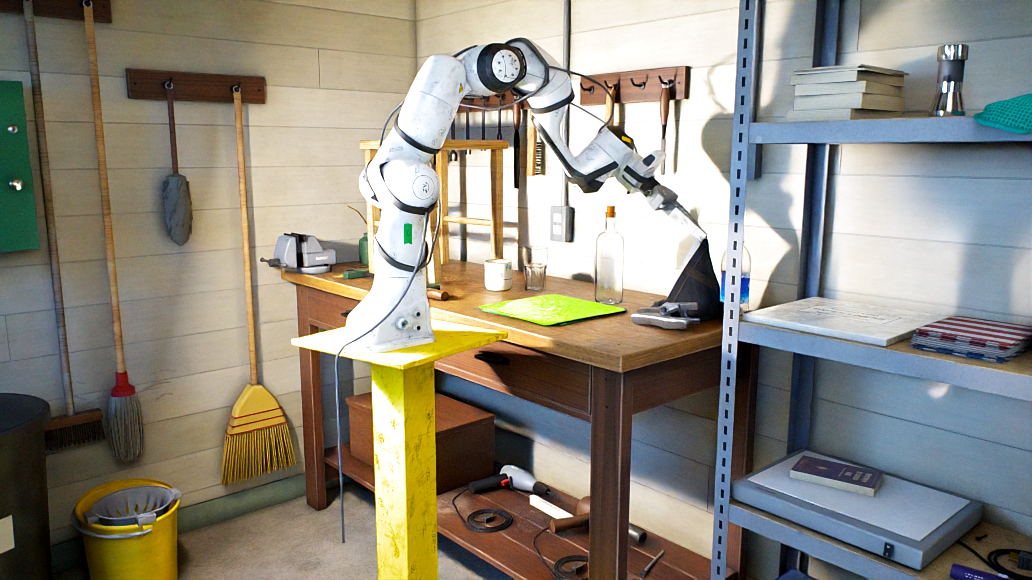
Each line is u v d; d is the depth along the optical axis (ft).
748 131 5.310
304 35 9.097
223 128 8.623
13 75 7.279
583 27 7.919
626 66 7.561
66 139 7.635
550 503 7.981
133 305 8.249
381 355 5.131
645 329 6.011
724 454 5.766
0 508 6.422
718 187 6.938
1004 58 5.166
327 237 9.640
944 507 5.380
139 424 8.138
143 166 8.132
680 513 7.699
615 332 5.911
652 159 6.372
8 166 6.908
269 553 8.456
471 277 8.493
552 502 8.215
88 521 7.244
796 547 5.412
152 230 8.275
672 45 7.132
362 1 9.526
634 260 7.768
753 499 5.690
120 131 7.943
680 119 7.160
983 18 5.231
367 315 5.310
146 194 8.188
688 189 7.183
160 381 8.539
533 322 6.255
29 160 7.007
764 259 6.677
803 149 6.297
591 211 8.130
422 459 5.755
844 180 6.073
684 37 7.025
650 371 5.772
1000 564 4.951
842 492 5.616
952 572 4.757
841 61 5.983
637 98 7.432
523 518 7.871
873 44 5.789
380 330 5.265
